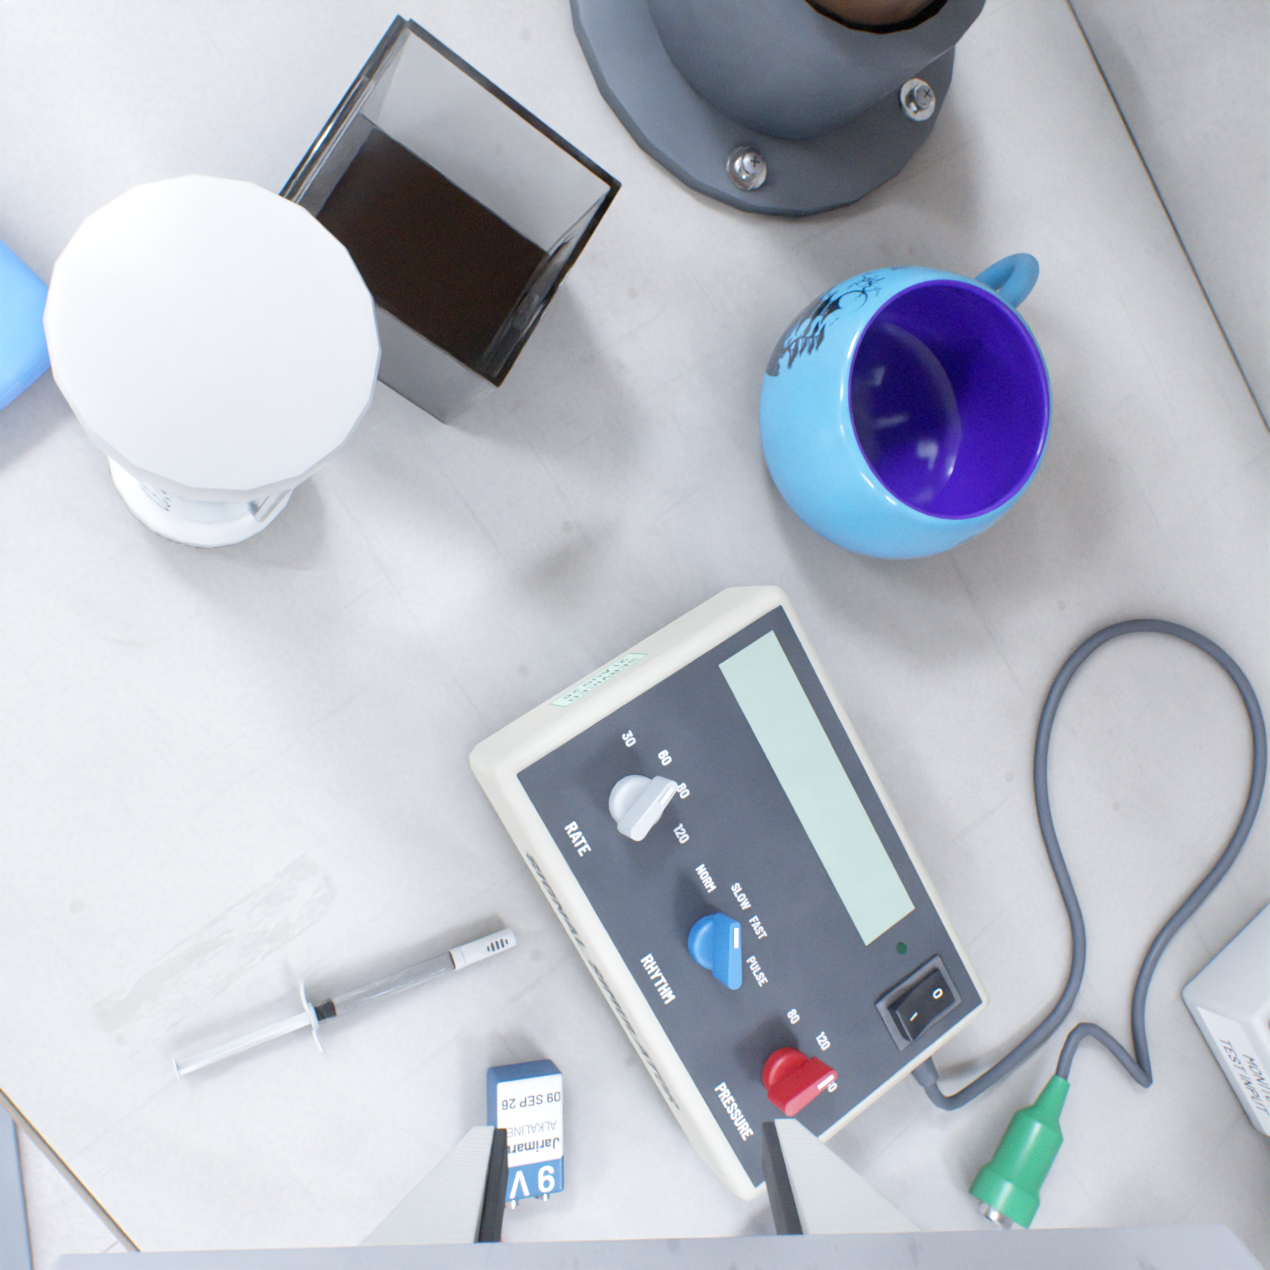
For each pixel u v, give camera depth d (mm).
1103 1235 126
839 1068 430
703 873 408
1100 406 524
